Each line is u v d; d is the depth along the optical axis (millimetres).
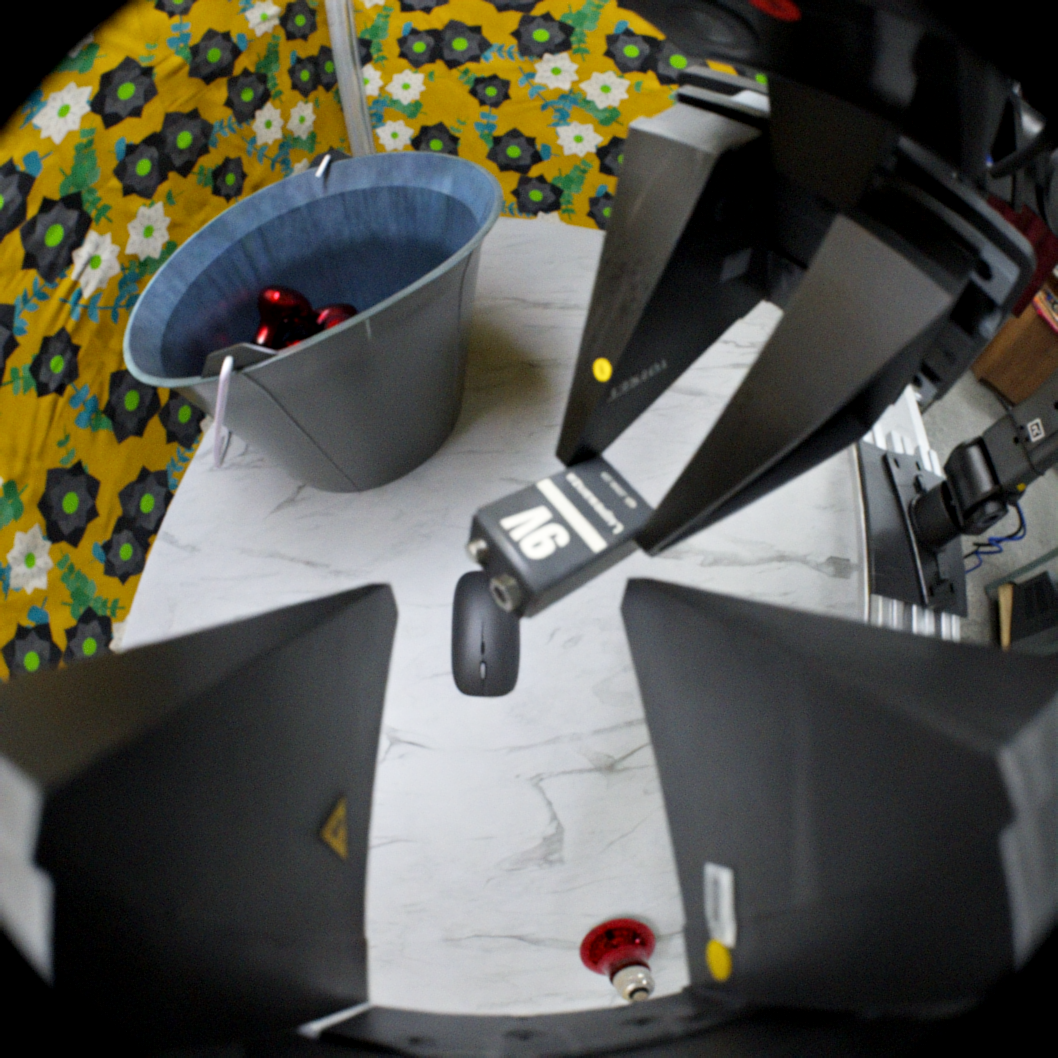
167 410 382
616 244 86
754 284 107
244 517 419
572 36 306
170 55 111
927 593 336
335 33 277
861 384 59
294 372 223
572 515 112
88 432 272
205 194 298
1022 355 1318
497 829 315
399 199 353
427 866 298
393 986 238
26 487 202
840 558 411
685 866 55
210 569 395
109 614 335
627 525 114
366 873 56
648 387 116
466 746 343
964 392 1673
